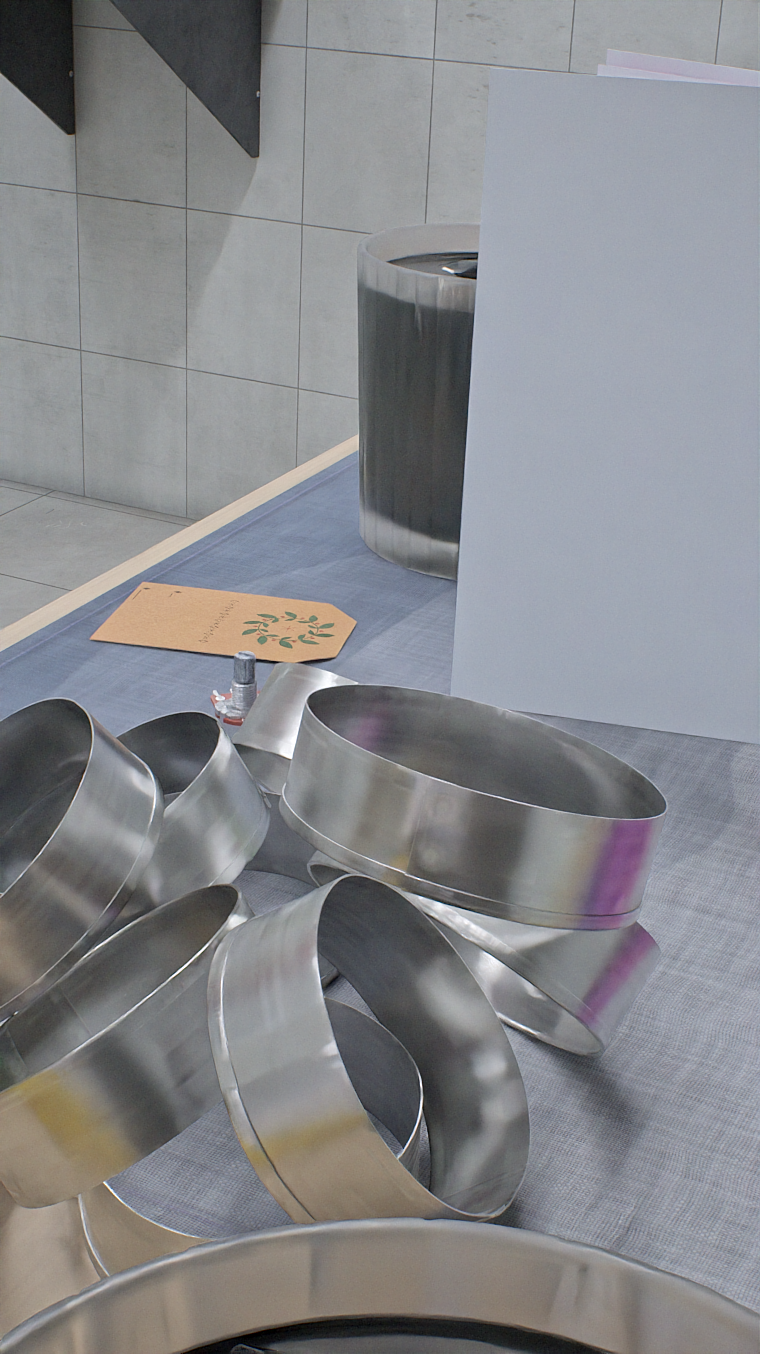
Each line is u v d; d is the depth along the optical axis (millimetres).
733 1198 352
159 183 2853
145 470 3056
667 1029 402
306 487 723
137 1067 311
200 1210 343
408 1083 354
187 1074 314
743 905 450
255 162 2768
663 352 493
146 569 636
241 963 312
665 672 529
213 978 313
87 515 3047
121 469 3076
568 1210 347
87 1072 309
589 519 516
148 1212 342
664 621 523
